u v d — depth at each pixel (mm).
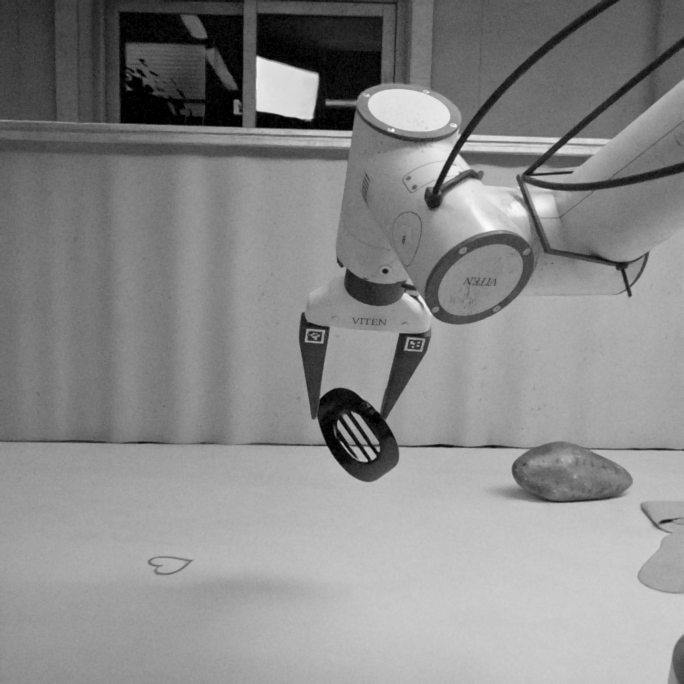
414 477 1377
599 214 541
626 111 2201
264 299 1554
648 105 2201
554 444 1261
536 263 566
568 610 886
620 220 532
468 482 1356
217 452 1508
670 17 2087
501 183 1552
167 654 771
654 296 1583
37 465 1394
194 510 1183
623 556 1045
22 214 1512
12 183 1504
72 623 828
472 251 525
